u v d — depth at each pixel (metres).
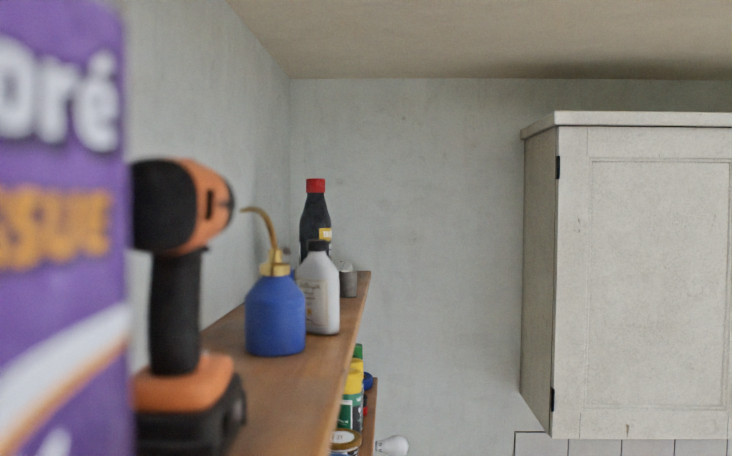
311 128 1.588
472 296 1.584
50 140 0.184
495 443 1.597
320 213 1.129
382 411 1.609
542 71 1.466
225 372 0.438
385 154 1.581
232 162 1.014
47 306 0.184
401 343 1.599
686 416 1.250
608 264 1.254
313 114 1.586
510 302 1.579
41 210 0.180
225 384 0.438
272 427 0.483
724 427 1.246
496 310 1.582
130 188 0.360
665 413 1.252
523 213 1.564
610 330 1.260
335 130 1.585
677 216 1.242
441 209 1.579
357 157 1.585
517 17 1.035
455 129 1.568
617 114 1.219
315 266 0.817
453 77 1.553
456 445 1.602
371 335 1.602
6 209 0.163
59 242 0.190
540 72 1.477
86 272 0.205
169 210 0.362
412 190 1.581
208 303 0.883
